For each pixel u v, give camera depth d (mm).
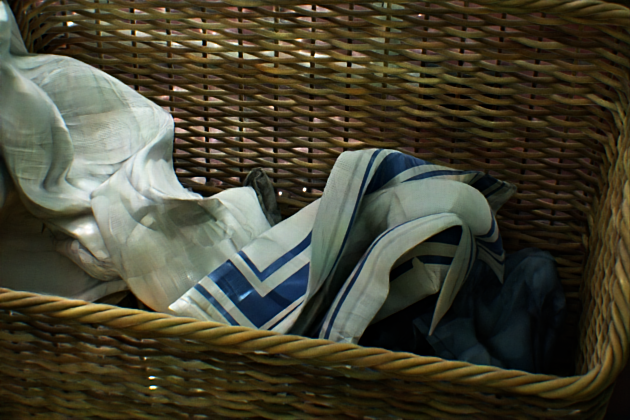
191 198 1055
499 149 1197
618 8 1103
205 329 941
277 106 1205
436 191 1065
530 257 1136
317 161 1287
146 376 983
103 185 1081
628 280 964
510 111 1173
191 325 940
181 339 951
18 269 1139
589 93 1151
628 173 1015
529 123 1173
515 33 1129
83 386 1008
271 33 1164
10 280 1134
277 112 1209
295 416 991
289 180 1251
